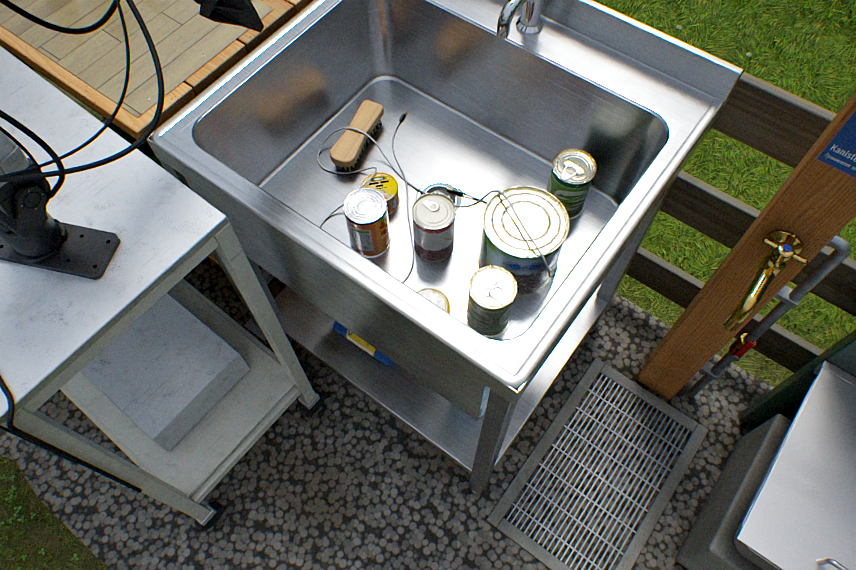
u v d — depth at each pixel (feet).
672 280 5.425
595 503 5.168
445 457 5.371
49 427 2.862
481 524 5.121
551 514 5.150
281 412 4.933
